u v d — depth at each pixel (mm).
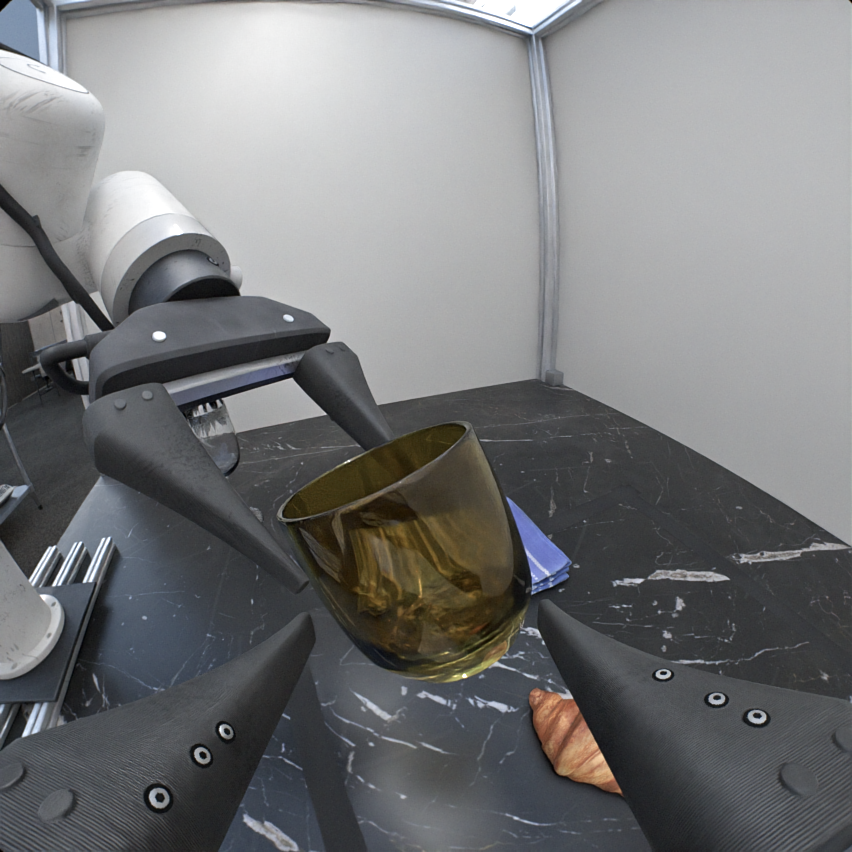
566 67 575
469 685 274
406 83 587
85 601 280
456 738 226
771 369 428
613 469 585
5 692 146
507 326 945
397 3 458
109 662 240
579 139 659
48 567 328
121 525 459
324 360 180
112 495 535
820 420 351
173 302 127
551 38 558
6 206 70
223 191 565
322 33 461
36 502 1475
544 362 991
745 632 256
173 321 120
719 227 444
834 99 178
